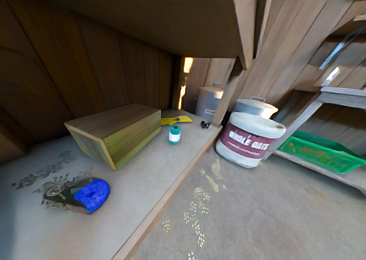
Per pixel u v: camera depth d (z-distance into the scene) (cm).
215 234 42.9
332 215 56.6
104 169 31.7
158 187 28.9
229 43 37.9
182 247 38.4
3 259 15.7
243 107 89.8
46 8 28.2
